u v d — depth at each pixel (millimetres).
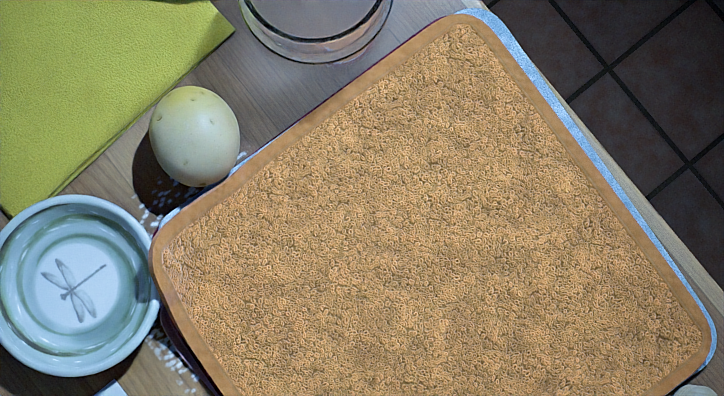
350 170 724
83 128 731
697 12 1688
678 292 716
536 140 726
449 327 714
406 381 710
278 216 720
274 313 714
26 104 734
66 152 729
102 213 712
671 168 1663
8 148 730
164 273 695
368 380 710
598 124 1670
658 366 710
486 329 714
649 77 1677
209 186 725
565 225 720
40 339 710
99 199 707
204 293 712
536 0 1689
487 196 722
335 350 712
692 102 1674
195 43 737
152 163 734
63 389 719
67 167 728
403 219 721
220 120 698
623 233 720
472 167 724
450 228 720
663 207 1657
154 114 704
